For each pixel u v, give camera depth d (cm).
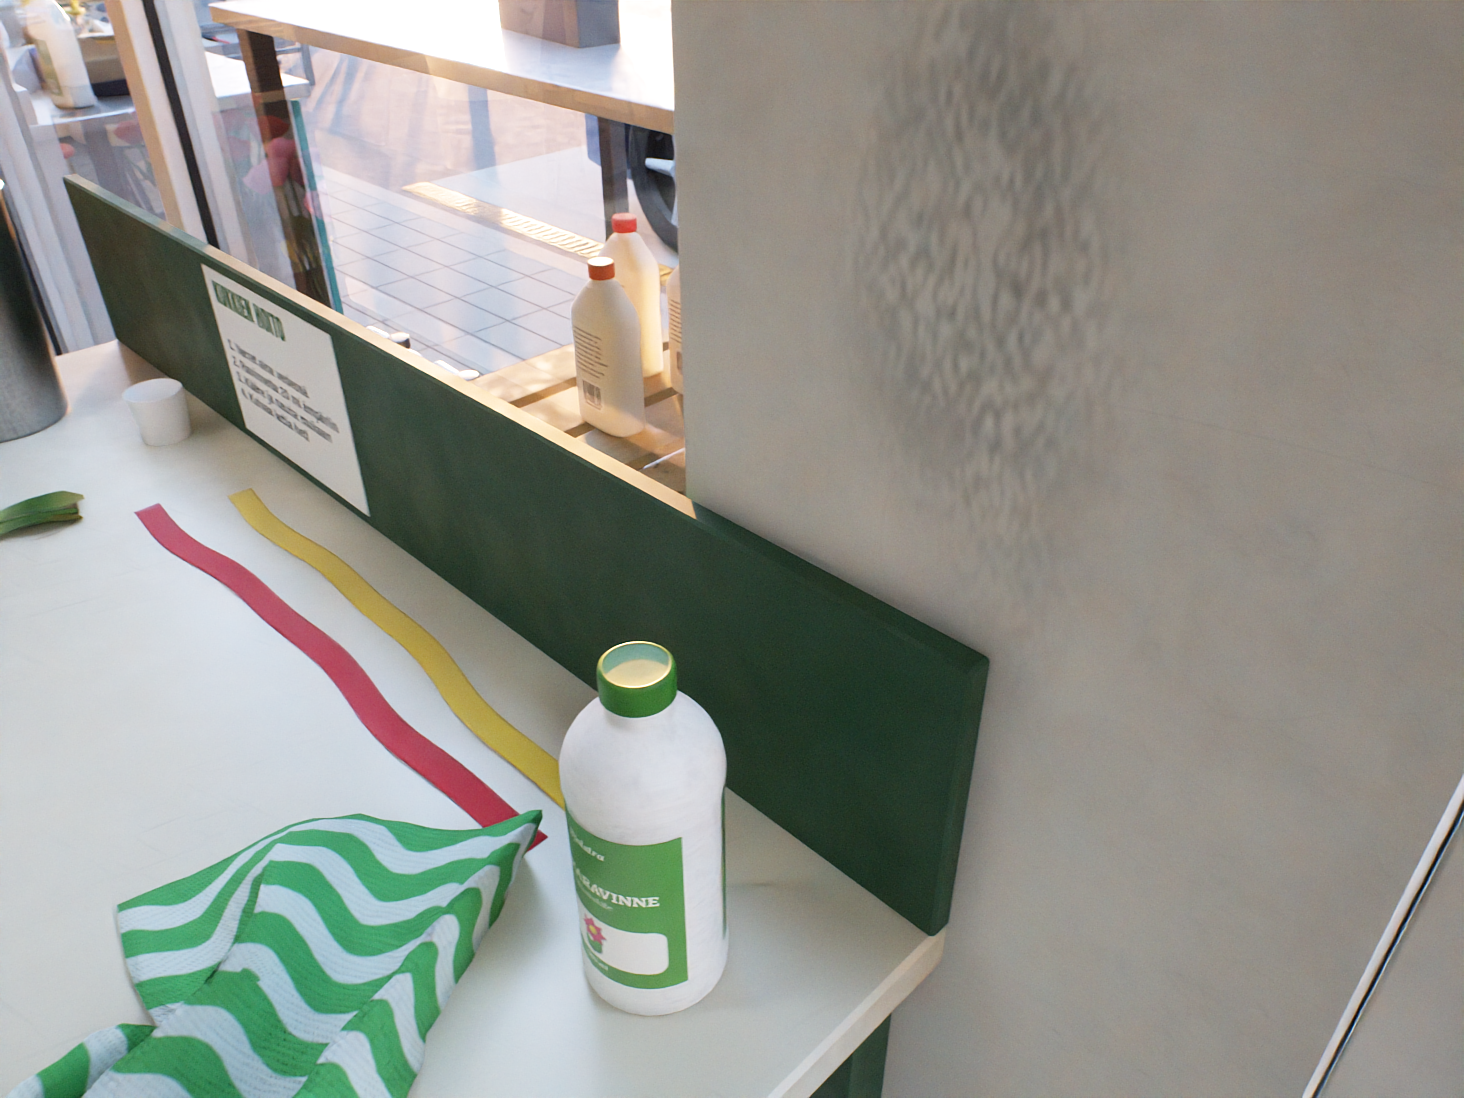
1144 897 45.4
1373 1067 50.4
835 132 41.2
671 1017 50.6
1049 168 35.6
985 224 38.1
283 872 52.7
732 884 56.8
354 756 64.8
